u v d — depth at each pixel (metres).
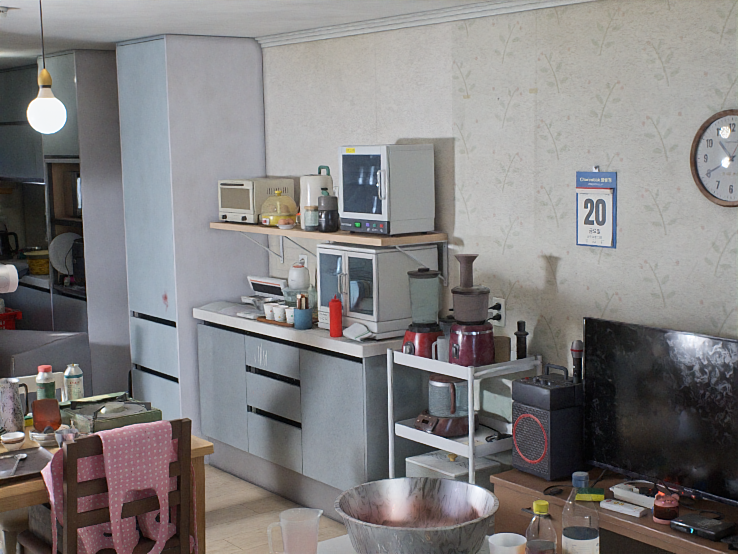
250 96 6.135
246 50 6.095
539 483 4.252
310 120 5.850
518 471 4.407
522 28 4.585
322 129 5.772
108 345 6.956
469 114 4.883
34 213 9.068
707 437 3.832
